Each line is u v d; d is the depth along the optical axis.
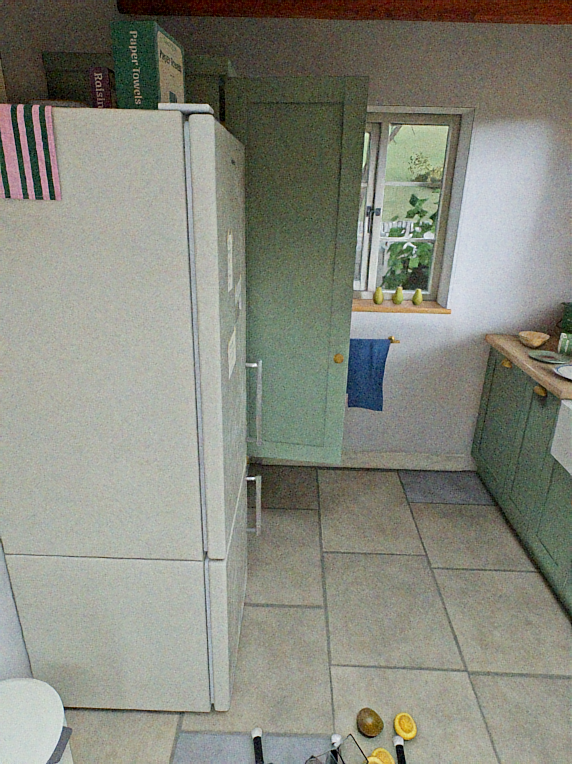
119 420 1.204
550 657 1.851
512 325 2.765
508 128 2.403
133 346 1.133
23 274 1.077
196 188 1.004
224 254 1.159
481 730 1.590
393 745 1.539
